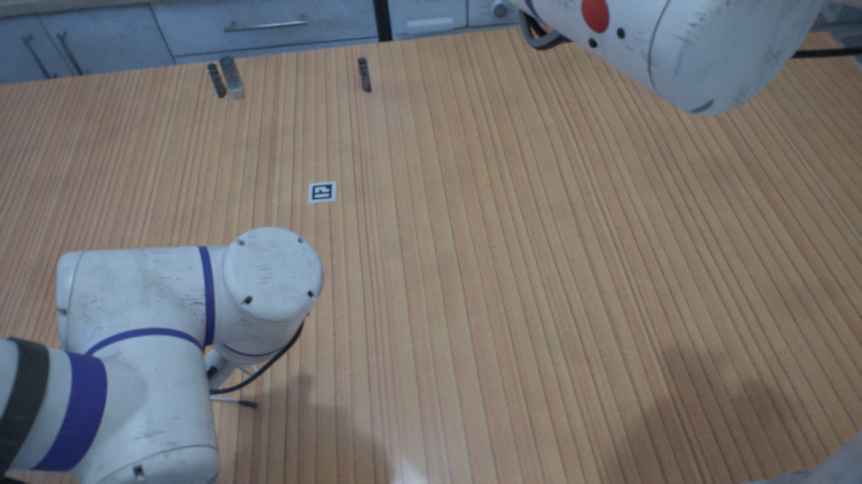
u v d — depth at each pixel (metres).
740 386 0.900
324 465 0.859
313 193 1.185
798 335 0.947
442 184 1.183
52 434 0.430
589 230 1.095
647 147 1.218
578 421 0.880
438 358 0.953
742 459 0.835
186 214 1.168
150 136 1.314
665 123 1.259
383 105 1.339
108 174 1.247
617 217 1.110
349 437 0.882
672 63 0.291
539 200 1.145
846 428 0.854
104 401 0.457
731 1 0.268
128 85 1.430
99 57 1.802
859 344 0.932
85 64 1.815
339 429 0.890
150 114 1.360
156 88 1.418
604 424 0.875
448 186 1.179
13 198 1.218
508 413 0.892
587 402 0.897
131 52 1.799
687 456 0.842
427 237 1.104
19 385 0.415
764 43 0.303
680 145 1.217
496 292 1.023
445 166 1.213
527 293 1.019
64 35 1.721
